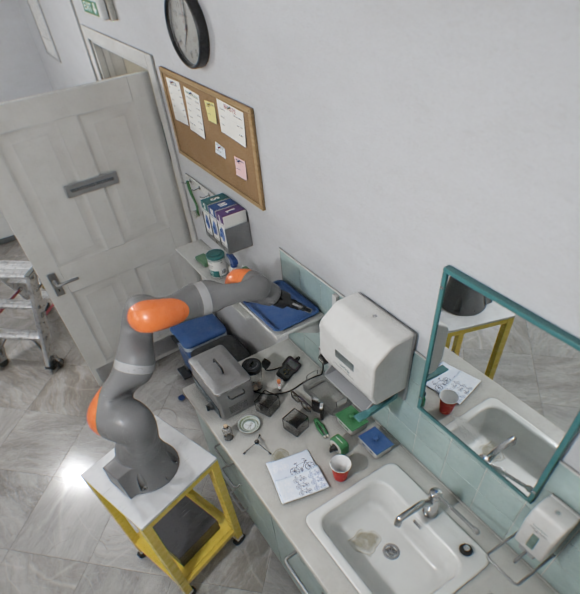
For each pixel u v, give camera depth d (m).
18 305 3.487
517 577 1.645
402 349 1.596
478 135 1.076
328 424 2.156
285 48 1.502
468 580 1.640
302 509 1.870
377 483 1.928
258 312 2.129
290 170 1.807
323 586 1.666
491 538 1.746
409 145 1.259
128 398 1.763
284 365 2.371
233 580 2.490
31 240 2.661
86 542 2.685
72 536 2.716
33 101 2.305
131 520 1.845
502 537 1.730
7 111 2.269
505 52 0.943
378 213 1.493
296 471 1.987
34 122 2.356
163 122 2.646
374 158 1.394
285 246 2.134
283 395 2.294
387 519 1.940
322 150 1.584
